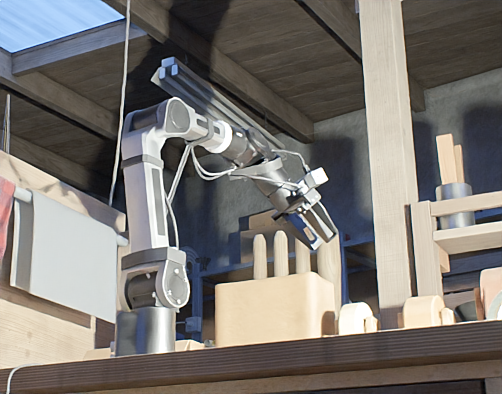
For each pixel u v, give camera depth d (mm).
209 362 1225
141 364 1278
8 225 2043
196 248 6422
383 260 2055
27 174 2132
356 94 5637
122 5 4284
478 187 5176
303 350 1162
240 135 1694
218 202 6413
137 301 1433
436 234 1986
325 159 5922
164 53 5078
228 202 6353
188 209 6580
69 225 2066
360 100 5724
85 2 4600
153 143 1500
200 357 1234
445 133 5411
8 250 2028
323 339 1153
